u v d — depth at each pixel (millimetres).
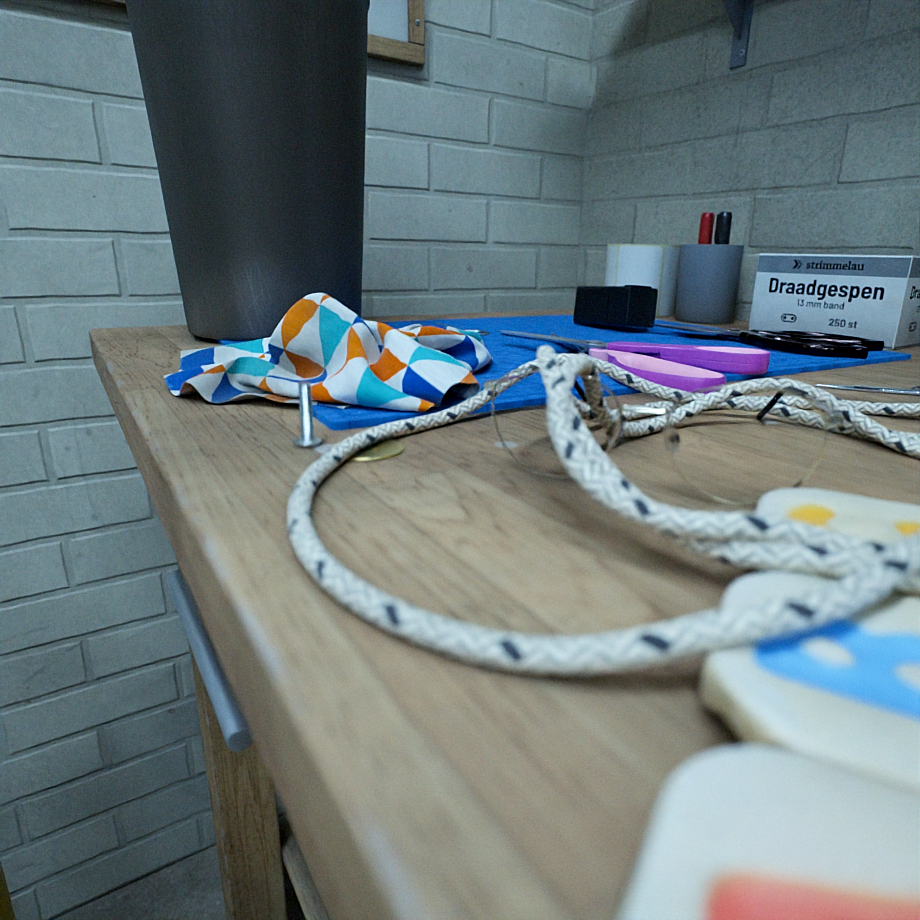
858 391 423
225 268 533
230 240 522
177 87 479
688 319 847
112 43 716
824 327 677
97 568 850
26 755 862
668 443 225
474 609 155
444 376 326
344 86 528
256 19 459
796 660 123
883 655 125
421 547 187
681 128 941
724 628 120
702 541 167
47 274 738
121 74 728
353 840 98
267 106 484
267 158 499
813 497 200
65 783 901
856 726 103
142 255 785
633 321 669
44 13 678
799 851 81
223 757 749
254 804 790
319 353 373
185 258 549
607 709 121
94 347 597
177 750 982
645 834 95
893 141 713
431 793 102
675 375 374
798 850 81
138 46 494
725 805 87
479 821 97
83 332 772
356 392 321
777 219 839
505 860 91
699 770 93
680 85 931
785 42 796
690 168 938
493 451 279
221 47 461
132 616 892
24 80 683
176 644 938
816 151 784
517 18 979
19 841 887
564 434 190
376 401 322
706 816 86
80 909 957
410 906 85
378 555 181
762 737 103
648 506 169
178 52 466
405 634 139
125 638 895
